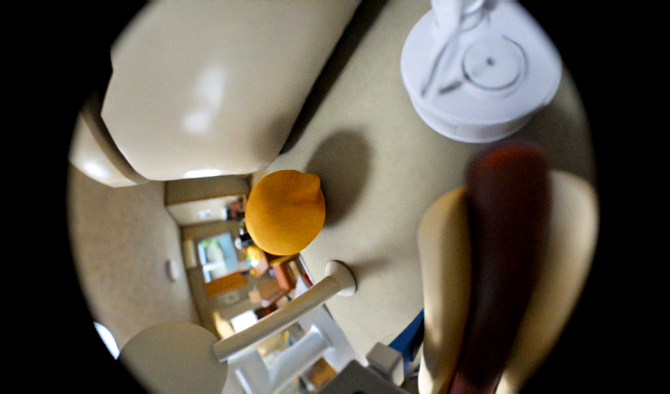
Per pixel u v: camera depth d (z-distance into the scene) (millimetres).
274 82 76
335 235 133
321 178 136
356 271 120
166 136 59
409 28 53
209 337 54
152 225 1505
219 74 53
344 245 126
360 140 98
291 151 171
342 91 101
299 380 1107
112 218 621
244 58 53
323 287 113
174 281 1724
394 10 53
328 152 124
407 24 52
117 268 548
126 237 805
